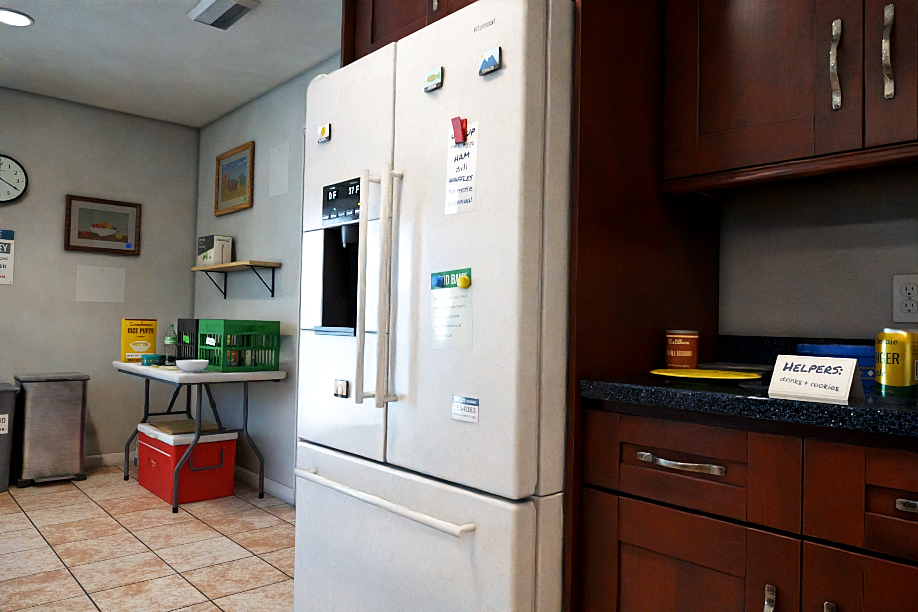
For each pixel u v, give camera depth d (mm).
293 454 3663
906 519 988
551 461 1409
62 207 4272
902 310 1528
